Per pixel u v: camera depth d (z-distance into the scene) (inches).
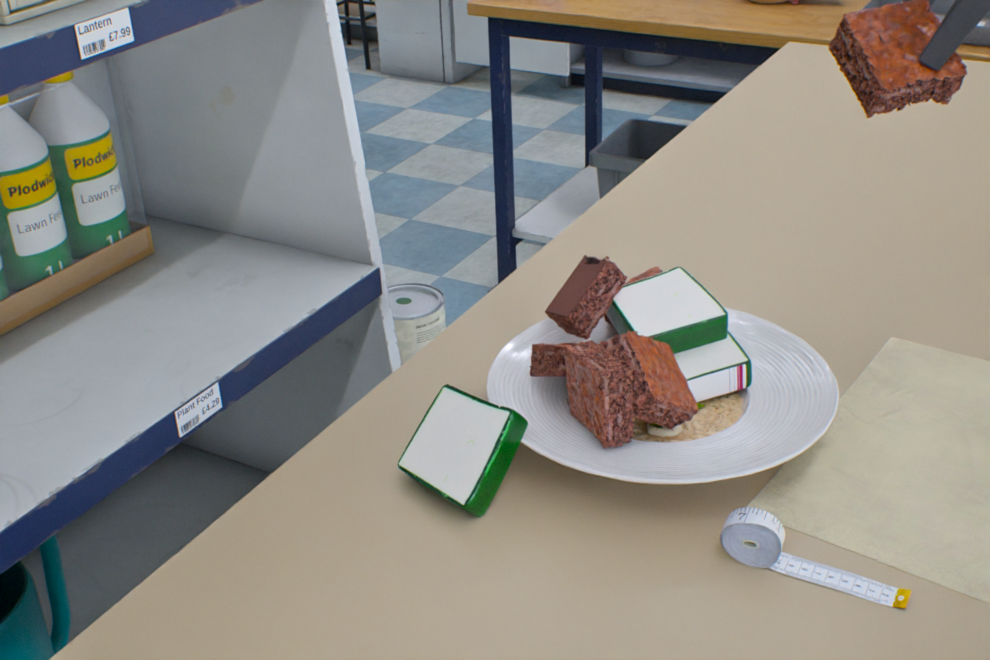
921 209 58.19
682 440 40.30
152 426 43.65
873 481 39.41
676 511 38.49
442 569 36.48
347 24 215.80
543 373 41.51
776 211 58.66
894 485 39.18
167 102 56.62
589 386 38.56
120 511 62.47
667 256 54.76
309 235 55.80
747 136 67.83
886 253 54.15
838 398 40.38
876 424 42.28
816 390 41.27
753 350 44.19
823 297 50.73
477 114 182.06
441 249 140.71
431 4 191.24
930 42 32.03
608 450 39.13
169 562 37.27
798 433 39.13
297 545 37.75
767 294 51.17
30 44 37.43
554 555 36.84
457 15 188.63
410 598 35.40
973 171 62.09
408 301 68.61
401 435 42.90
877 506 38.26
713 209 59.16
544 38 114.51
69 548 59.98
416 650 33.53
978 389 43.99
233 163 56.21
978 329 47.87
